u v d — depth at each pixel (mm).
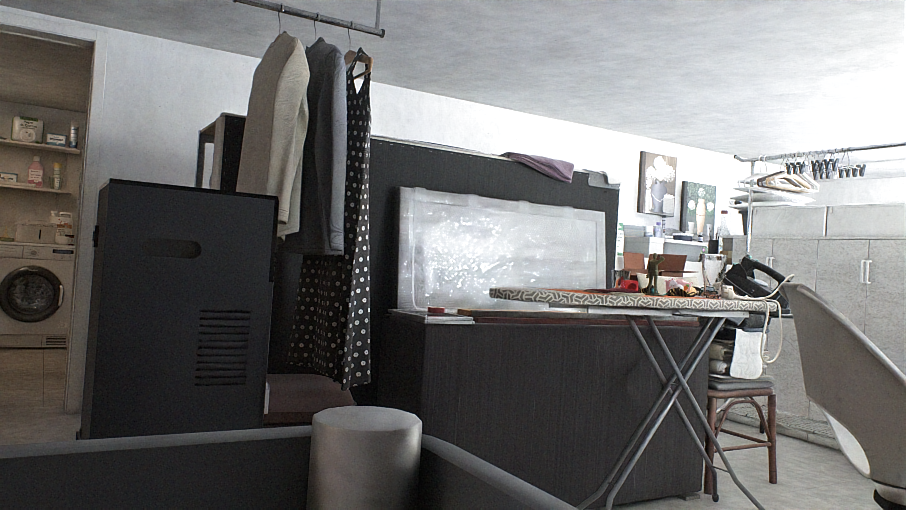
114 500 145
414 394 2292
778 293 2686
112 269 1431
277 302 2565
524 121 5118
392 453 149
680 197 5963
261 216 1584
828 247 4108
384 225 2781
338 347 2177
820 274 4139
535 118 5169
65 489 140
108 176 3733
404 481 152
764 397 4407
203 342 1524
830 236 4102
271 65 2199
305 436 165
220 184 2454
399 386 2390
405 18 3277
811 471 3494
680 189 5962
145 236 1461
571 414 2587
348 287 2186
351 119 2230
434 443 163
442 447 160
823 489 3198
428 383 2283
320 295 2360
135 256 1452
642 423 2526
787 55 3443
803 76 3772
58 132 6227
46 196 6187
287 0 3145
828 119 4703
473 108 4893
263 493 160
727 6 2877
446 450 157
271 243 1597
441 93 4697
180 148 3915
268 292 1595
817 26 3032
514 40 3491
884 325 3806
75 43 3748
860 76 3704
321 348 2302
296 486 164
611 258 3395
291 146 1988
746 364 3099
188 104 3933
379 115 4529
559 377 2555
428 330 2282
